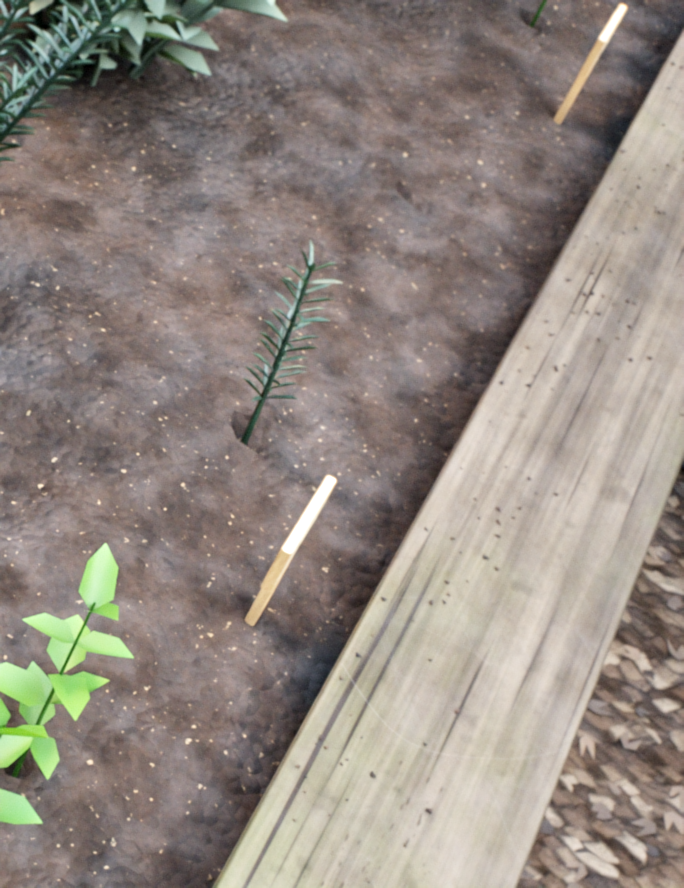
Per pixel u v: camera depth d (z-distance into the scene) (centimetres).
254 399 111.4
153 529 108.1
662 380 120.5
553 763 95.7
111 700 98.8
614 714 183.5
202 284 124.7
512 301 131.7
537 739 96.5
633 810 175.6
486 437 112.1
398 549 105.4
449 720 95.9
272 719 100.8
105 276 122.5
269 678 102.6
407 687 96.7
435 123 145.5
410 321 127.6
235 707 100.4
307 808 89.8
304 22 150.1
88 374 114.9
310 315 125.0
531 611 102.9
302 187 135.3
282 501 112.2
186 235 127.8
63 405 112.5
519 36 158.5
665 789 178.4
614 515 110.2
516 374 117.1
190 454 112.8
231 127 137.9
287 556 96.2
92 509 107.8
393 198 136.1
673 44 163.8
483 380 125.8
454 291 131.6
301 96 142.9
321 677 103.9
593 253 128.5
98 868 91.2
